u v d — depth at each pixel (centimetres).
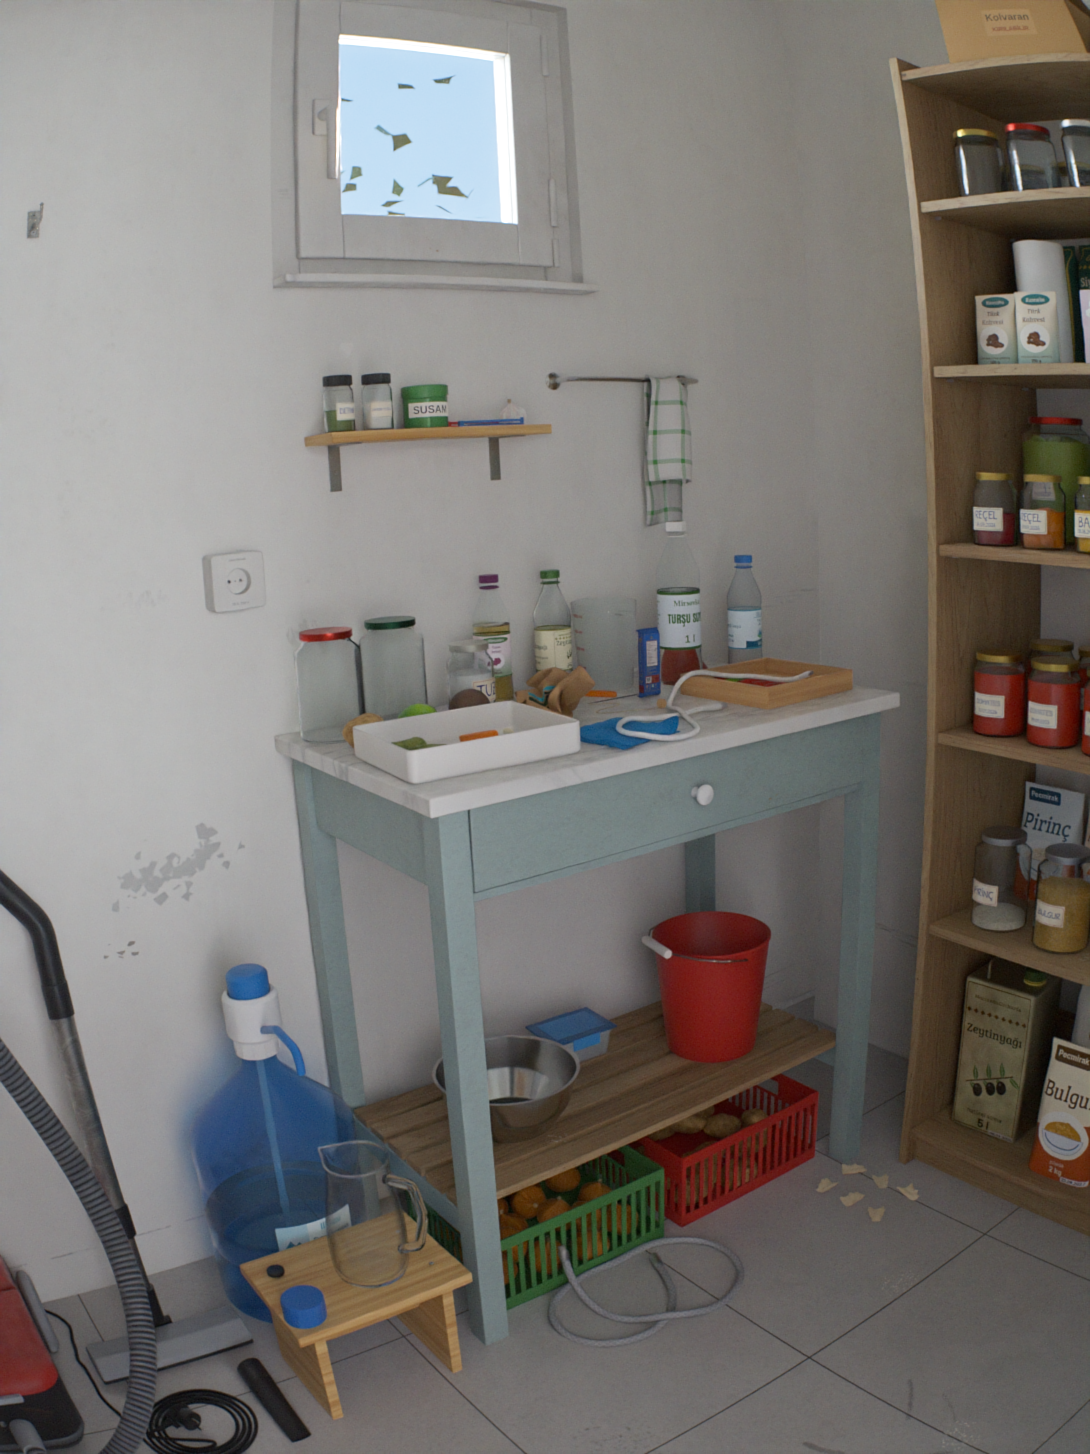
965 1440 134.5
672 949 219.6
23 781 163.7
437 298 189.7
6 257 147.8
